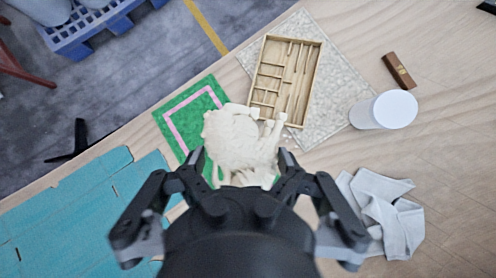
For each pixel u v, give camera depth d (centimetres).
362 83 43.0
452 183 39.2
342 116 42.6
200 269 5.6
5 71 125.1
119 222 9.8
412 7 44.4
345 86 43.4
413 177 39.9
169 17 144.3
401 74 41.4
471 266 37.5
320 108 43.3
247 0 138.8
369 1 45.7
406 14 44.4
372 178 40.2
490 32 42.1
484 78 41.1
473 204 38.5
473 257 37.6
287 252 6.3
